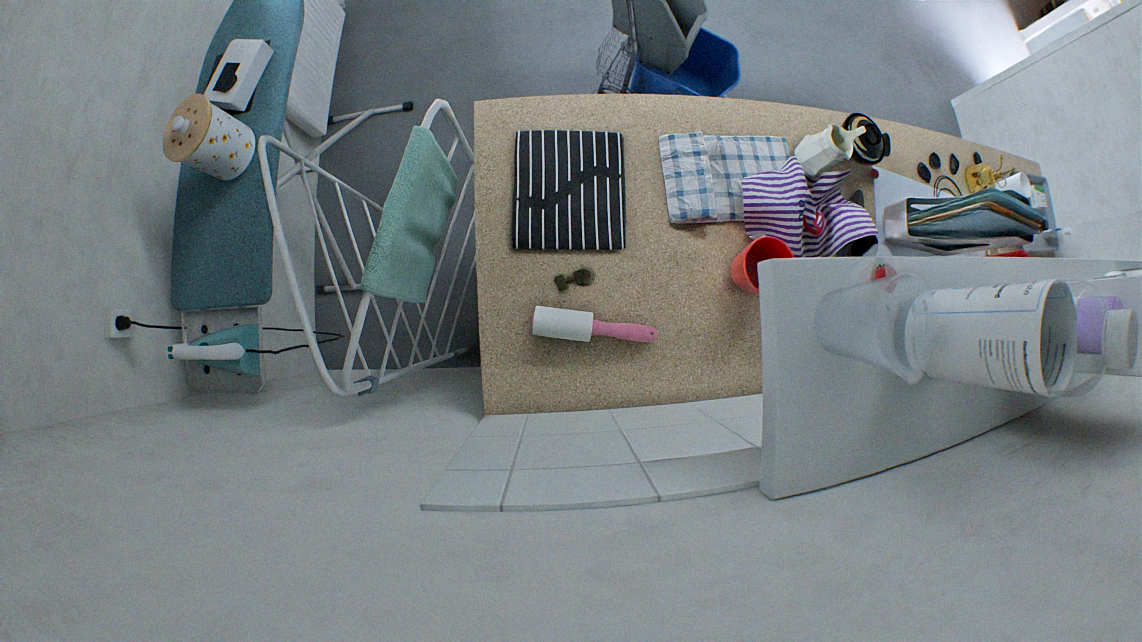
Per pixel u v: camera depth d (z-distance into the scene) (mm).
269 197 658
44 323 437
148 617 133
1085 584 68
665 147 771
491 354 775
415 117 1728
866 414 334
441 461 526
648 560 271
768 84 1735
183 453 454
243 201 807
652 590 233
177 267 803
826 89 1736
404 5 1753
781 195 728
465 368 1648
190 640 132
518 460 505
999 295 207
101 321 609
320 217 1388
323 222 1408
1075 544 100
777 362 337
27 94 314
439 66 1738
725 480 385
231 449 508
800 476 332
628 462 474
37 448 300
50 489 218
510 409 772
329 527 318
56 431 396
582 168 777
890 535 224
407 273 774
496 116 791
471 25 1746
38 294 422
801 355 336
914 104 1738
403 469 491
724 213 774
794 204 710
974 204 524
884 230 783
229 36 826
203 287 801
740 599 206
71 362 507
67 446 352
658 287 779
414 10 1751
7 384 322
